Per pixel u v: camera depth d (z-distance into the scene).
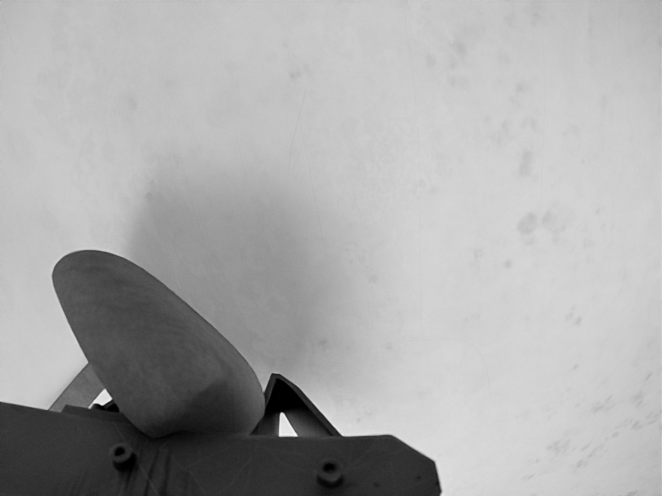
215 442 0.065
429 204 0.144
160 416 0.065
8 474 0.053
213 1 0.113
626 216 0.148
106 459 0.058
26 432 0.061
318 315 0.160
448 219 0.146
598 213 0.147
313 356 0.168
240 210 0.142
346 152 0.135
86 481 0.053
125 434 0.065
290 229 0.145
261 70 0.123
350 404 0.180
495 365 0.175
